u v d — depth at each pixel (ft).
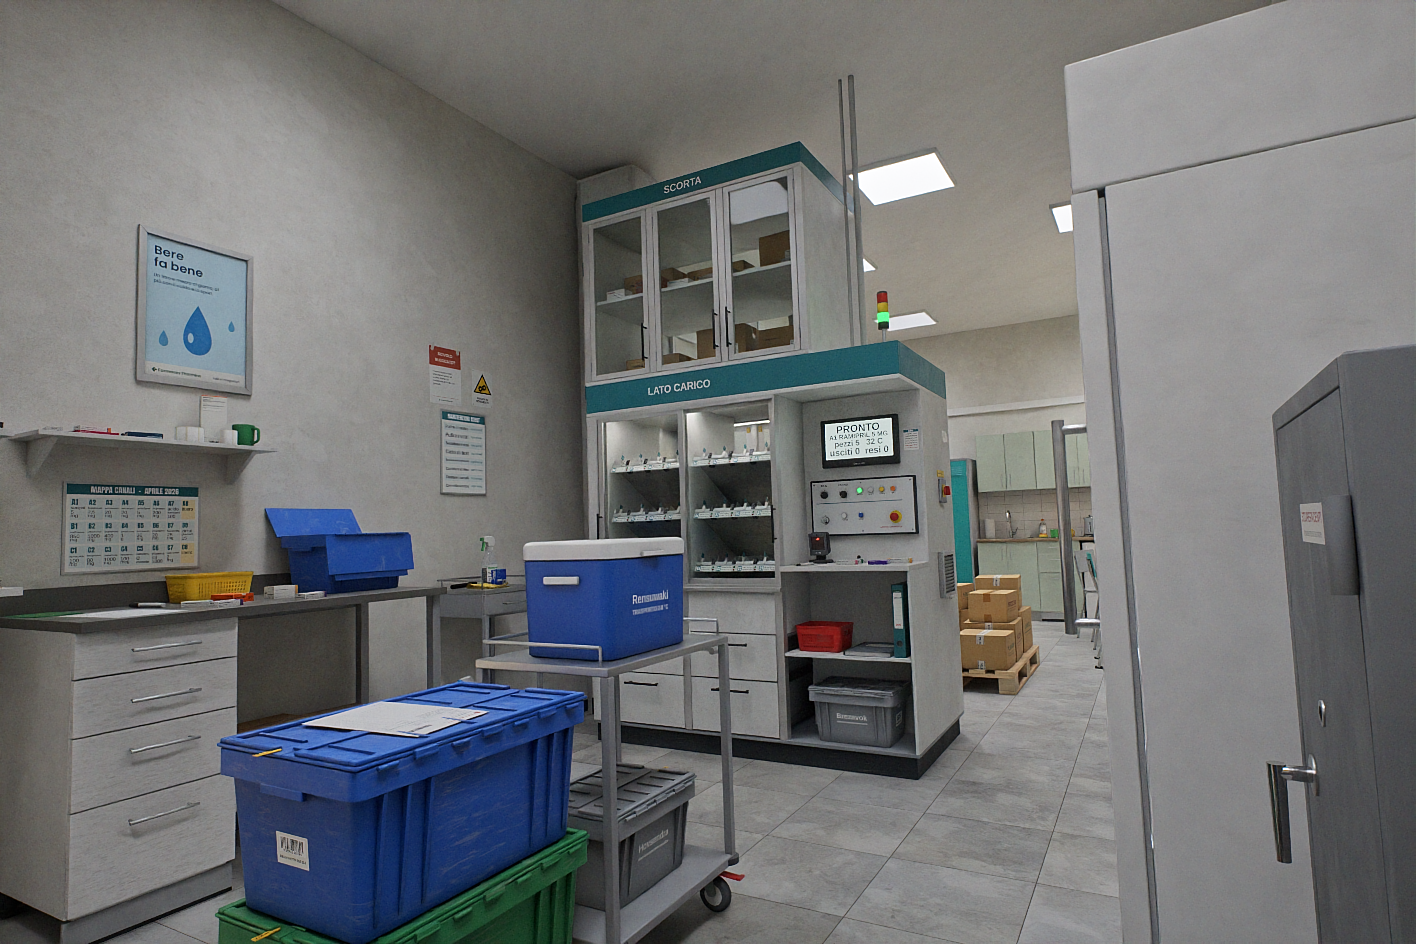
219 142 10.407
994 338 31.154
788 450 12.707
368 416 12.121
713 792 10.839
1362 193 4.123
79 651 7.183
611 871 5.931
